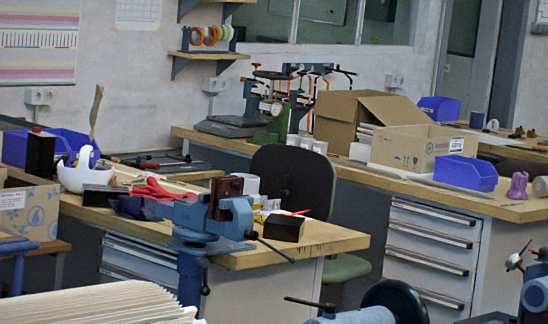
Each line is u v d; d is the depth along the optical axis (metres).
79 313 2.525
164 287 4.516
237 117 6.822
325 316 3.168
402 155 6.024
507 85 9.294
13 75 6.086
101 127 6.540
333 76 7.798
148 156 6.232
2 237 3.880
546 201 5.848
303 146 6.336
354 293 7.321
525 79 9.388
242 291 4.590
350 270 5.693
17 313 2.461
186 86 6.920
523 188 5.810
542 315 3.807
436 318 5.869
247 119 6.791
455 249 5.788
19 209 4.564
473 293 5.769
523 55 9.308
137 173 5.444
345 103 6.410
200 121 7.046
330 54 7.752
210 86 6.976
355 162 6.231
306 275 4.837
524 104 9.441
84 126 6.458
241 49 7.239
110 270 4.661
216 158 7.017
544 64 9.541
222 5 7.004
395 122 6.327
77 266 5.734
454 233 5.787
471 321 4.007
